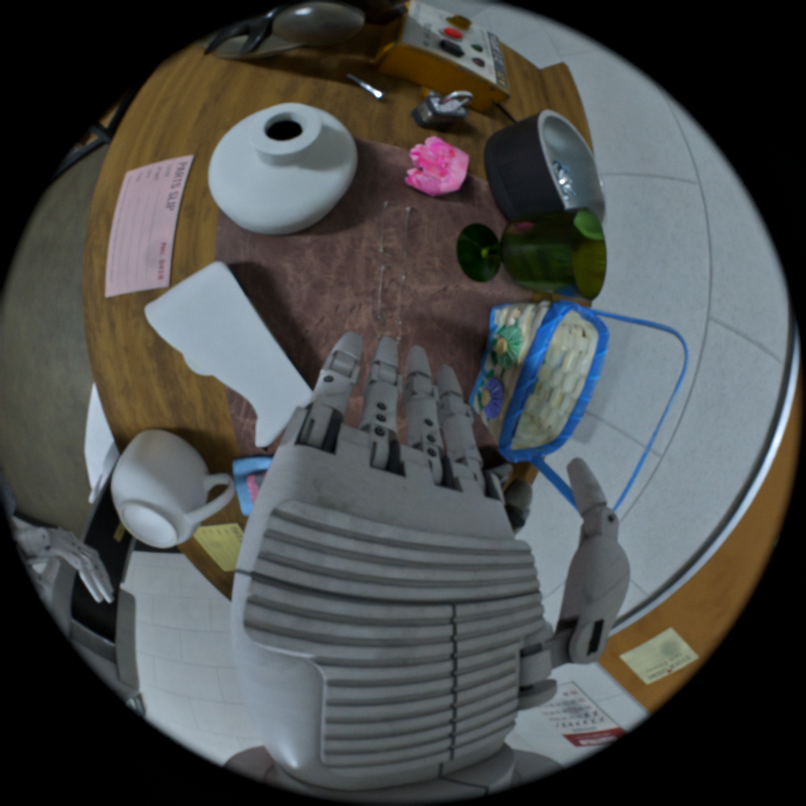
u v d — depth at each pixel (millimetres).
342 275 203
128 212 81
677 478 171
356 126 137
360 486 54
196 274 128
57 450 392
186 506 156
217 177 86
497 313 267
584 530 73
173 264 133
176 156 80
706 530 101
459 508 63
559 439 294
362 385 258
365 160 159
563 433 292
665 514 178
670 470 184
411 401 108
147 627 380
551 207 161
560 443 289
